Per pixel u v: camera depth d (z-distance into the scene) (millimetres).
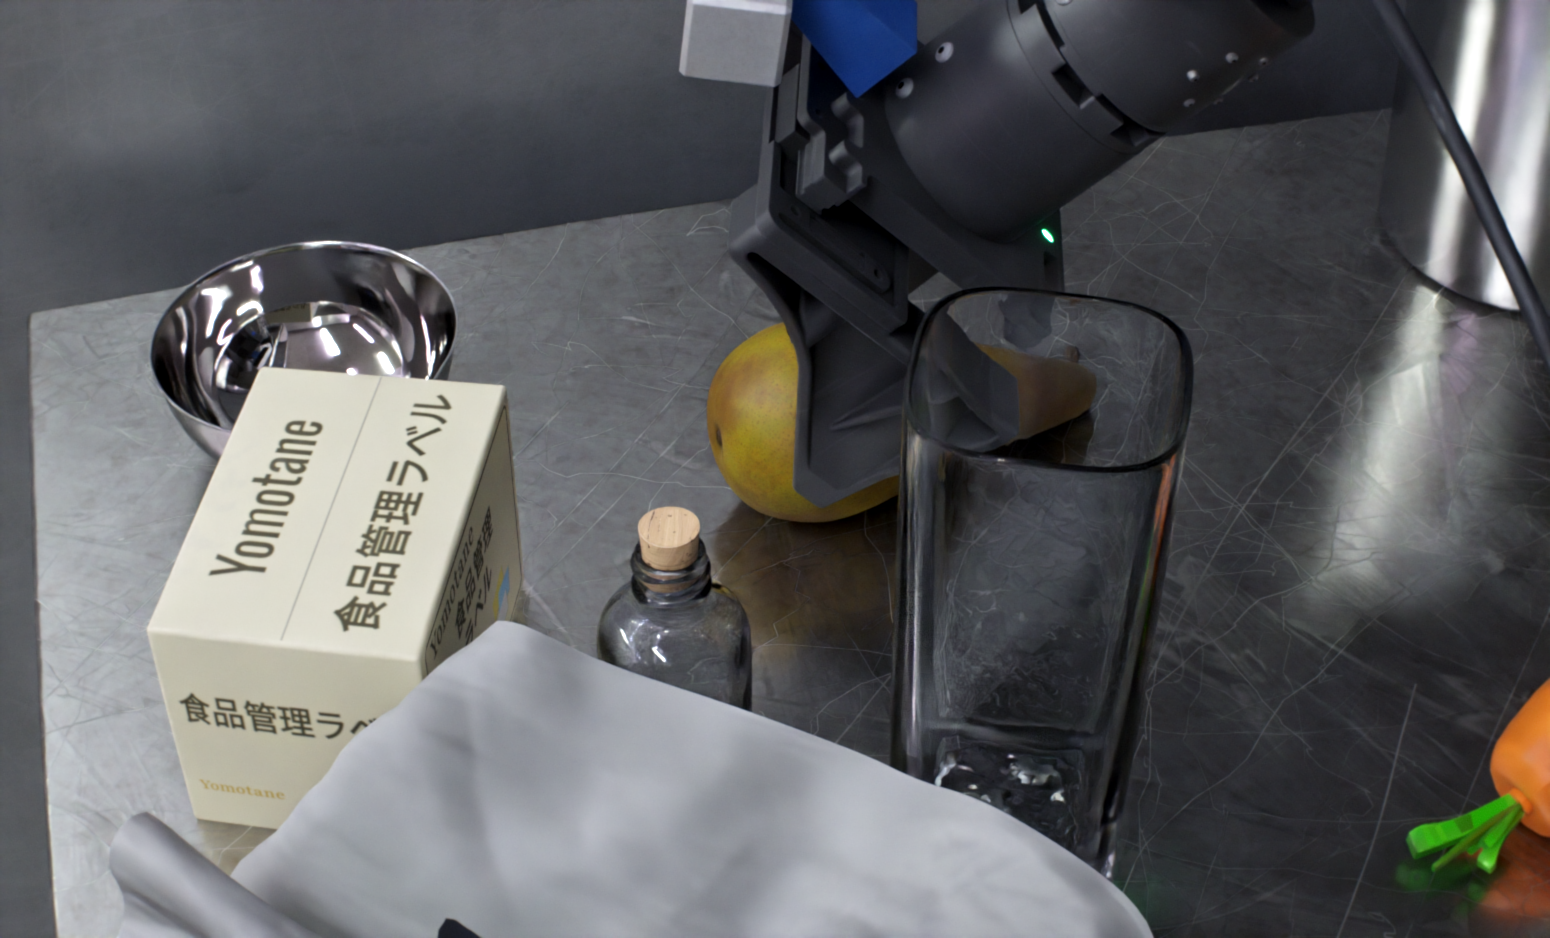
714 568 729
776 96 637
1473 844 631
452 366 802
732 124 914
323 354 796
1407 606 715
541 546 736
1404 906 627
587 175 912
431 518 634
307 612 607
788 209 609
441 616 617
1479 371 801
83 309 828
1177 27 584
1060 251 682
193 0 820
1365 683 691
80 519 745
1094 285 836
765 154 620
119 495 754
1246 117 974
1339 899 630
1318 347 810
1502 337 815
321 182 883
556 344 811
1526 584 721
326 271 791
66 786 660
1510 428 778
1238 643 704
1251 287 835
